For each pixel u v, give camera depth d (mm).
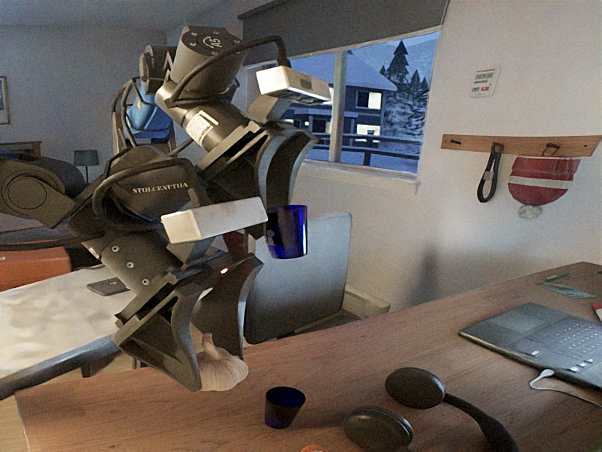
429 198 1628
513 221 1303
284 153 381
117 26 3228
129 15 2889
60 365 644
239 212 293
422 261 1732
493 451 406
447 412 482
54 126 3554
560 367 543
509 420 454
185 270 305
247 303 1105
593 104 1037
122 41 3359
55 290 890
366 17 1603
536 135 1170
